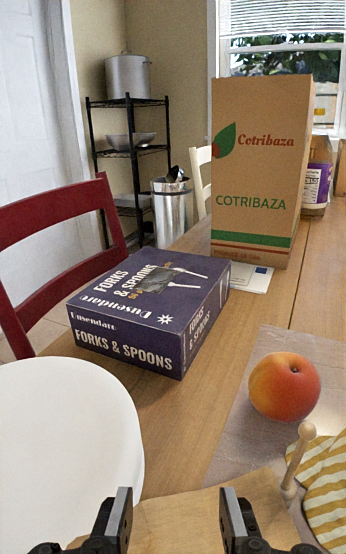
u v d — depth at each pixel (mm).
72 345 435
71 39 1718
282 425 305
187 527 220
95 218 2269
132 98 1831
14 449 248
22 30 1540
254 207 587
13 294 1875
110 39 2045
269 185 557
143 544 213
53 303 567
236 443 291
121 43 2161
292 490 223
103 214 2287
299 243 741
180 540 211
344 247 711
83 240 2341
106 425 265
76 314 399
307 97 465
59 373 316
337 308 490
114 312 375
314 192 834
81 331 410
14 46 1530
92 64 1947
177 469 271
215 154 574
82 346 425
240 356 402
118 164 2431
